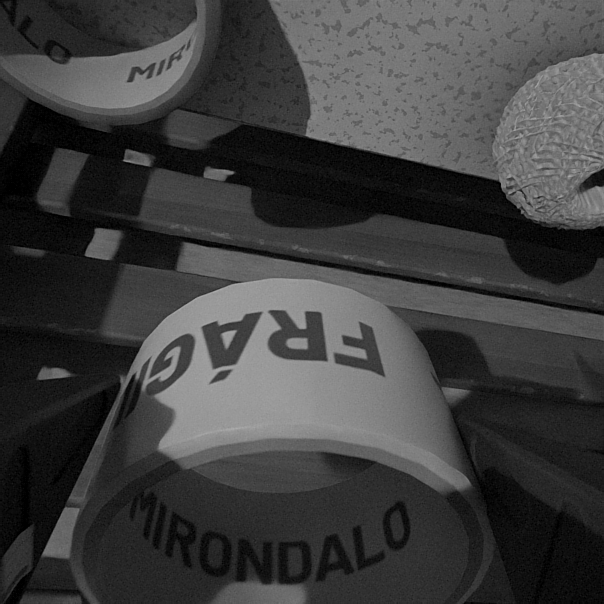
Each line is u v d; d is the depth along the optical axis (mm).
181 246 428
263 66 236
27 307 311
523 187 225
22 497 73
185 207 388
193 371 101
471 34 226
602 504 67
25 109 362
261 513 161
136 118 202
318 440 86
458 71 239
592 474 78
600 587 65
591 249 586
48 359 339
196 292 348
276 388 91
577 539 72
